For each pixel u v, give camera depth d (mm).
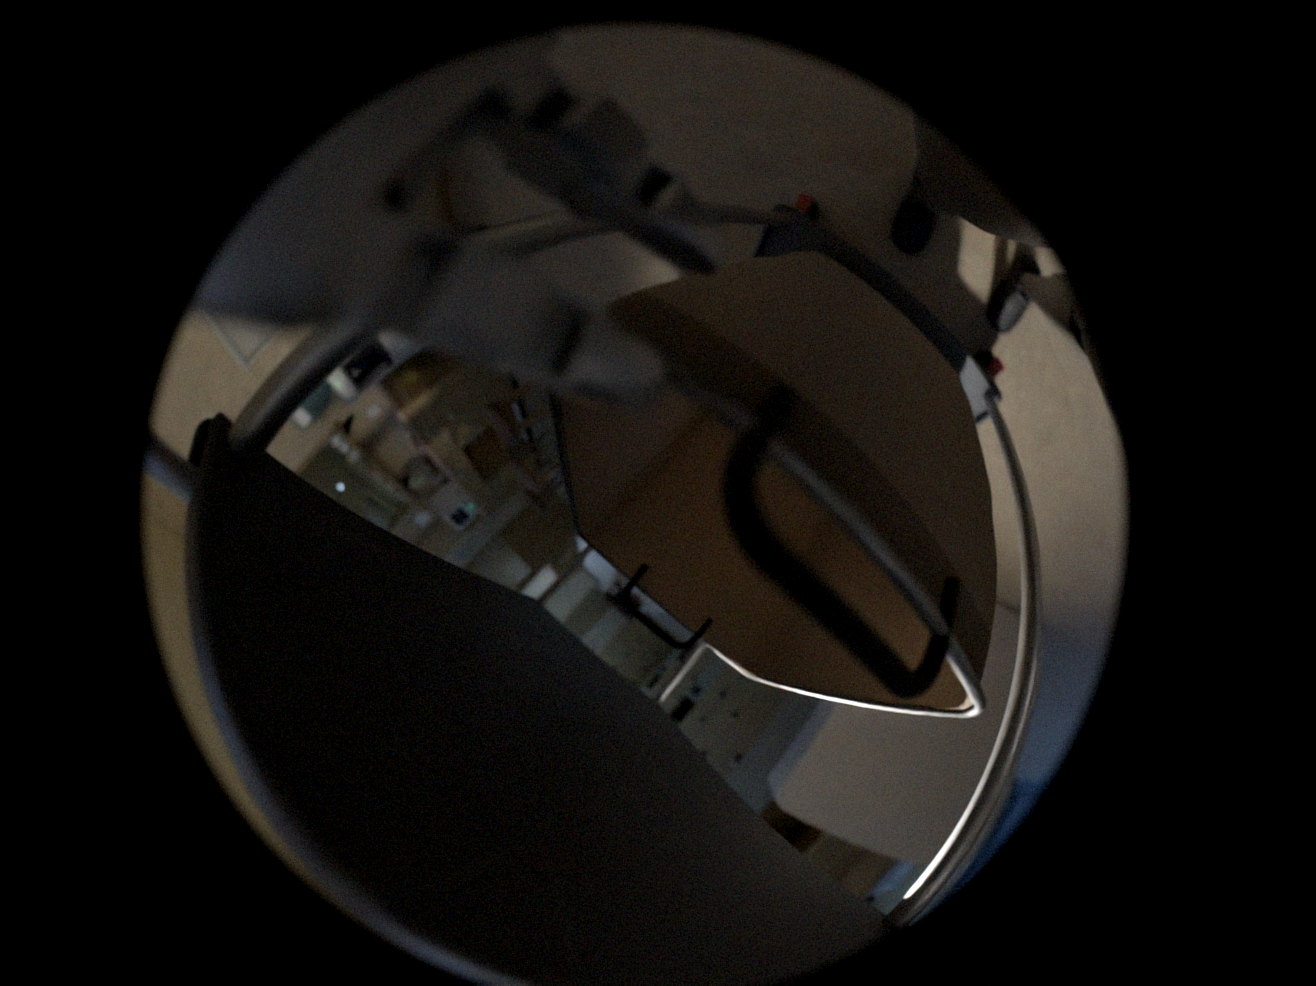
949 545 96
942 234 134
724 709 2308
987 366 204
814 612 72
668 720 556
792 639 362
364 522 157
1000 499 339
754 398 101
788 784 467
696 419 529
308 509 91
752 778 1301
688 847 92
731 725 2010
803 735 672
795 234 281
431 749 63
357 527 141
